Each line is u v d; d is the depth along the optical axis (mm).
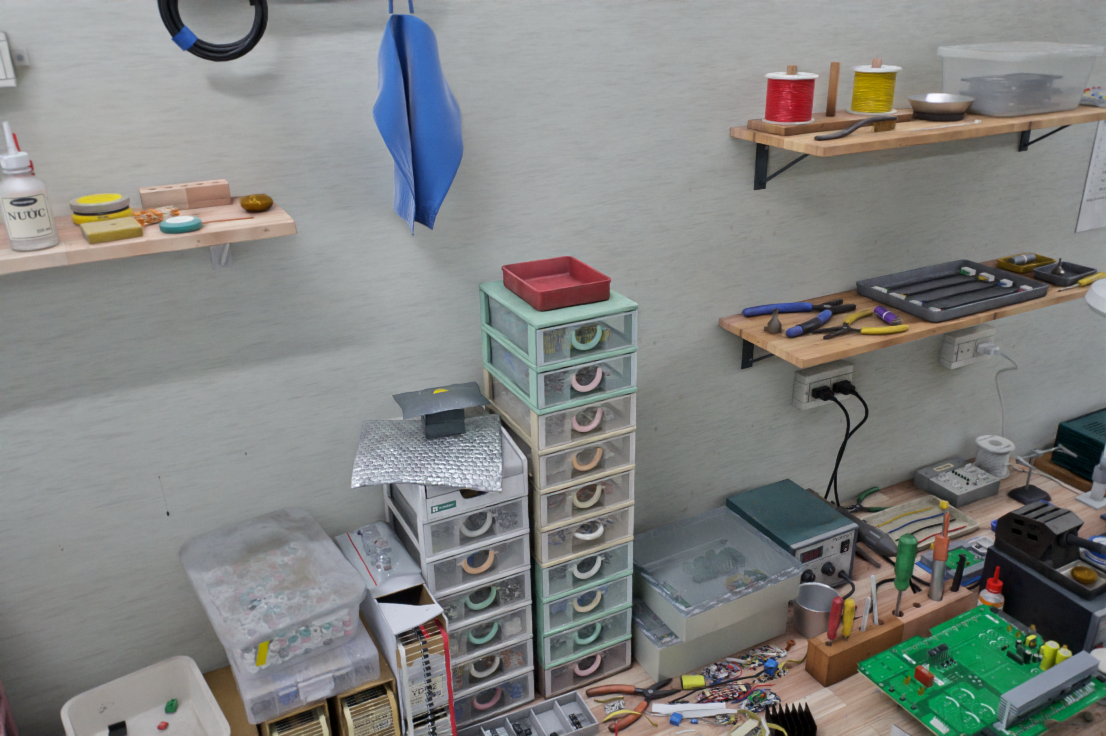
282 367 1279
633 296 1514
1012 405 2118
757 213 1575
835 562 1647
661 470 1679
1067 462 2137
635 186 1443
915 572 1713
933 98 1566
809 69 1520
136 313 1166
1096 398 2272
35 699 1280
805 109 1405
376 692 1256
